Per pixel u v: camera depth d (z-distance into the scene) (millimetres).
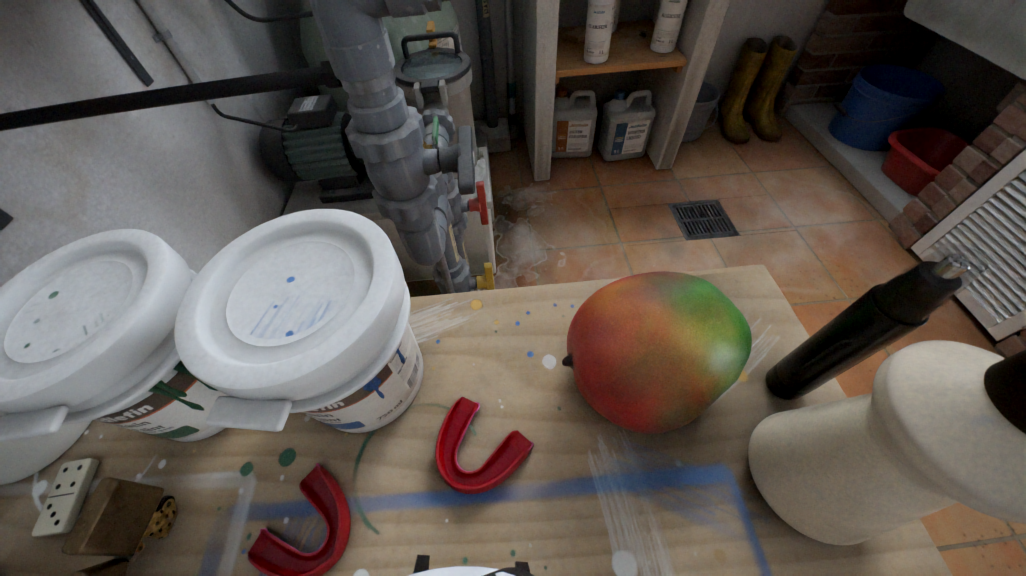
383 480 244
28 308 200
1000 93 1306
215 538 229
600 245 1342
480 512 229
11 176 452
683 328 202
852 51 1519
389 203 467
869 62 1555
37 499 248
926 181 1235
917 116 1328
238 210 886
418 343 304
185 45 754
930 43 1495
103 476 256
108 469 259
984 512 118
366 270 198
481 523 225
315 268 202
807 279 1189
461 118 894
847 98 1451
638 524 219
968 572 725
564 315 310
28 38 476
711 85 1601
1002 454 113
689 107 1346
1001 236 968
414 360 257
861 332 186
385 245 200
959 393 124
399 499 236
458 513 229
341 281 195
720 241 1311
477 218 1076
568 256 1319
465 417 262
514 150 1726
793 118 1687
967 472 117
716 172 1535
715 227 1359
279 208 1058
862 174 1386
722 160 1579
